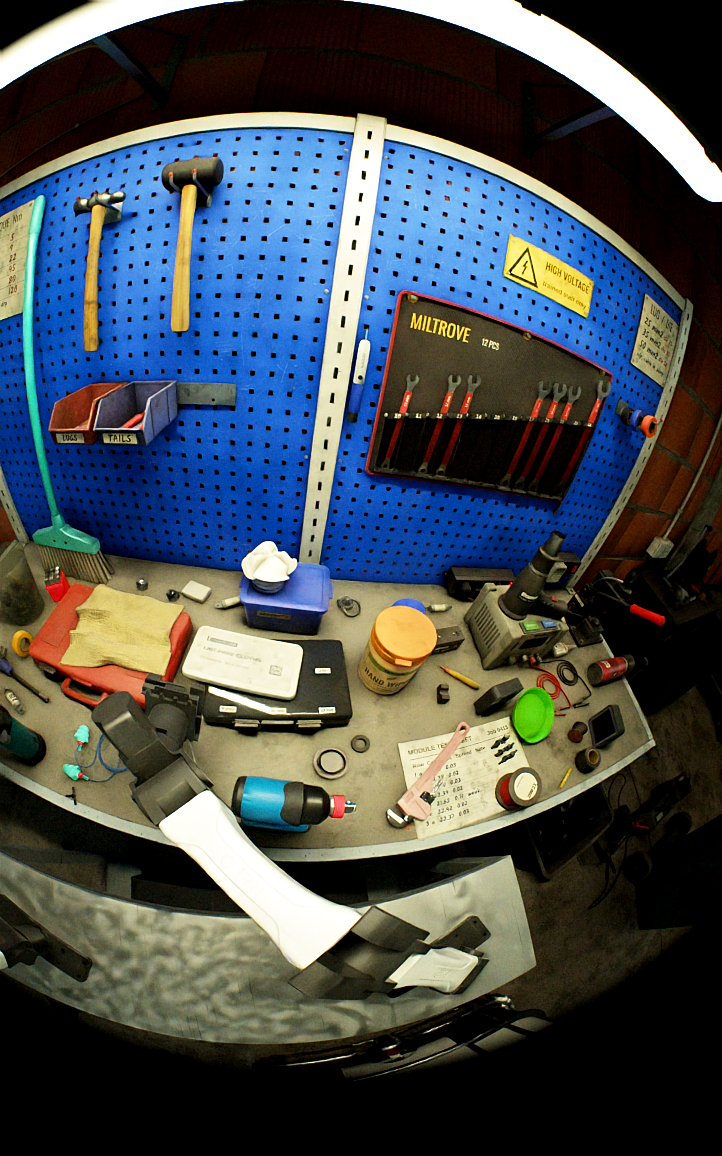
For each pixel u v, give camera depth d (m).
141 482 0.707
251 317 0.508
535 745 0.496
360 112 0.242
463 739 0.529
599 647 0.721
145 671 0.526
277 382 0.584
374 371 0.571
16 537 0.871
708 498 0.749
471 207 0.359
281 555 0.670
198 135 0.267
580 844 0.549
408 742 0.527
